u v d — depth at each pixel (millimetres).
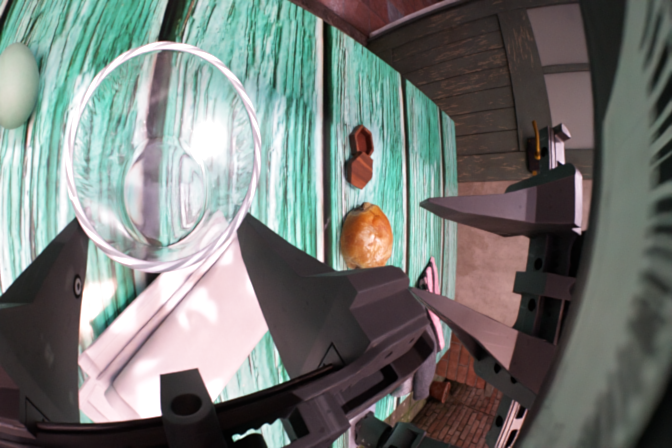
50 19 95
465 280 1222
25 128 102
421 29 1234
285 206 329
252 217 115
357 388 76
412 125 575
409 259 570
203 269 222
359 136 427
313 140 359
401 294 83
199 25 228
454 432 2036
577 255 94
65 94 132
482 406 2321
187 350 193
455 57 1101
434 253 678
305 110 347
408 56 1317
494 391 2534
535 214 93
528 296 110
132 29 173
